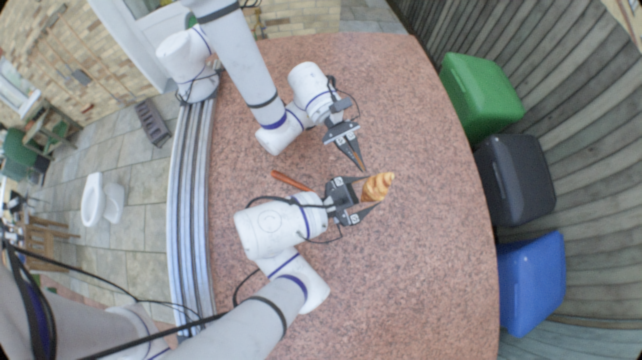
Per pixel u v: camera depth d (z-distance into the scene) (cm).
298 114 62.0
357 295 63.3
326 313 61.3
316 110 51.7
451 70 96.7
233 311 24.8
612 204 35.4
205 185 71.3
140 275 135.3
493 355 51.4
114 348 10.0
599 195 45.0
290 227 37.1
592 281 40.4
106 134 180.4
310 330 59.3
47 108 105.6
